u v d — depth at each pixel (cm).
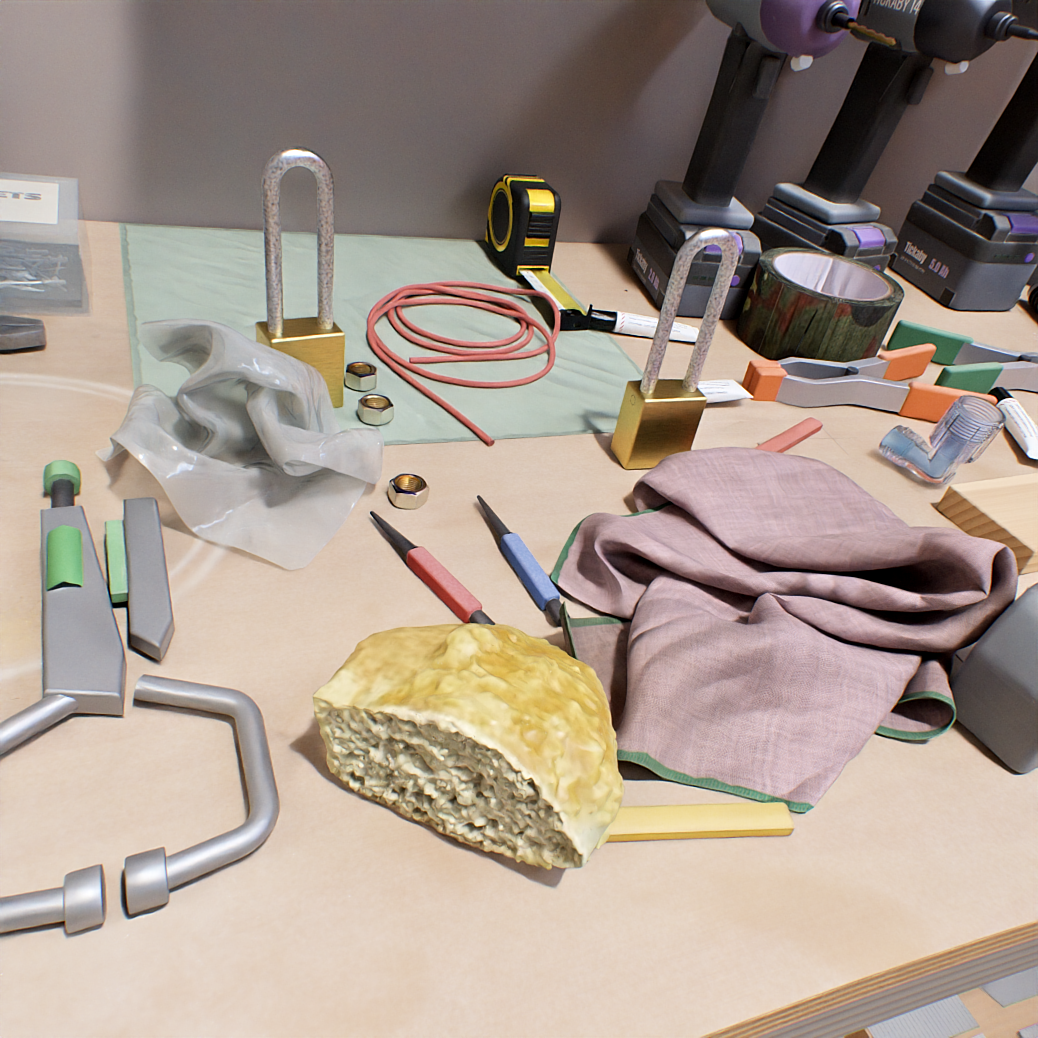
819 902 31.7
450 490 47.6
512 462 50.9
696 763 35.2
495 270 73.5
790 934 30.5
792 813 34.5
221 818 30.3
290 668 35.9
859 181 76.8
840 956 30.3
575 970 28.3
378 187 73.2
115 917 27.4
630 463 51.9
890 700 37.7
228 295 61.3
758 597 43.6
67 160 64.6
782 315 66.3
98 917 26.4
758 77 63.8
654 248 73.8
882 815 35.2
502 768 27.7
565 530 46.5
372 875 29.6
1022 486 54.7
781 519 46.9
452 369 58.3
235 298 61.1
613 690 37.7
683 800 34.0
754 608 39.5
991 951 33.4
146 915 27.5
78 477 41.7
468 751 28.2
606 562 42.1
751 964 29.5
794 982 29.3
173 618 35.6
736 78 65.0
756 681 36.4
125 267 61.8
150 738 32.4
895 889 32.7
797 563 42.5
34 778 30.5
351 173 71.7
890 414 64.2
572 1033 26.8
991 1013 94.0
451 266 72.6
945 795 36.6
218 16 62.5
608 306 71.8
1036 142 79.0
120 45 61.6
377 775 30.9
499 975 27.7
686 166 82.4
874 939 31.0
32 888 27.7
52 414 47.0
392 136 71.1
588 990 27.9
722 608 41.6
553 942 28.8
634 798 33.7
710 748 35.7
